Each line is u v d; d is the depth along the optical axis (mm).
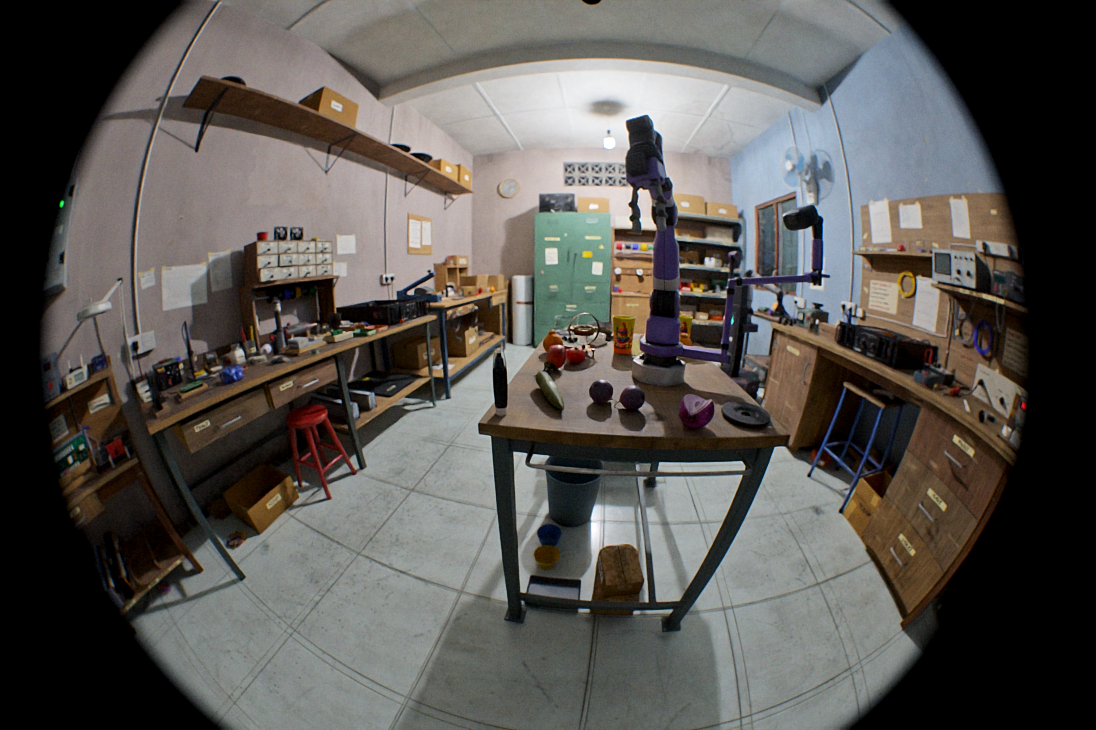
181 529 597
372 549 1013
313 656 431
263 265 1187
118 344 404
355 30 1091
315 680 340
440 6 1084
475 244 4721
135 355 521
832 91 992
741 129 2535
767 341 3002
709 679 419
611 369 870
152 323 631
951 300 461
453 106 2678
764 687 290
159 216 554
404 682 461
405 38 1372
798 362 1564
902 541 362
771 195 2607
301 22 741
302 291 1609
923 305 724
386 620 689
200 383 657
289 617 542
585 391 711
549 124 3276
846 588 481
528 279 4381
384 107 2139
